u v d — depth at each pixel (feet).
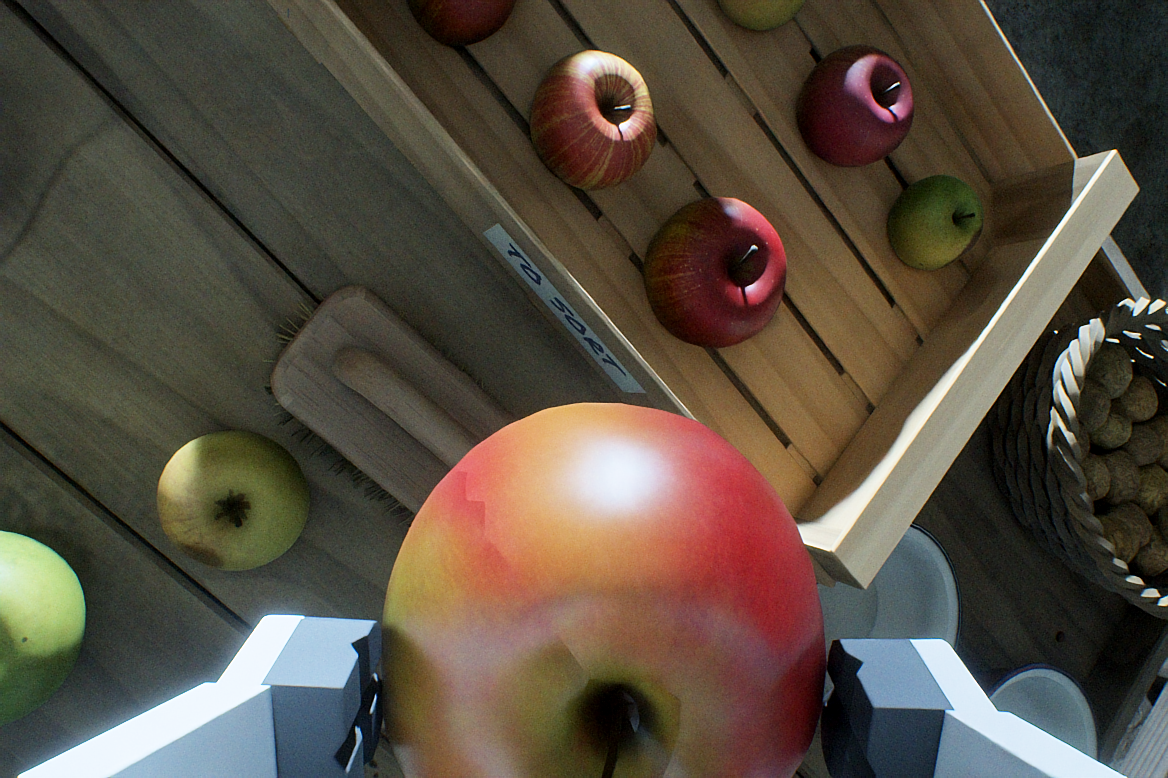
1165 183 6.002
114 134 1.266
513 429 0.371
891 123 1.538
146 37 1.278
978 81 1.711
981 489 1.933
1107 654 2.082
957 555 1.911
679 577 0.304
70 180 1.246
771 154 1.669
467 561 0.318
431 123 1.201
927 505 1.873
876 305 1.775
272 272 1.354
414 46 1.404
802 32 1.699
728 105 1.630
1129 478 1.811
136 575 1.292
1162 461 1.893
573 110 1.315
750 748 0.314
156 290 1.293
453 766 0.311
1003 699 1.934
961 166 1.854
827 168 1.720
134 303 1.282
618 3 1.539
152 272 1.290
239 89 1.328
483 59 1.448
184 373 1.310
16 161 1.220
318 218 1.378
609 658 0.305
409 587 0.341
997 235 1.870
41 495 1.243
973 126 1.804
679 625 0.302
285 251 1.360
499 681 0.303
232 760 0.297
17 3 1.240
